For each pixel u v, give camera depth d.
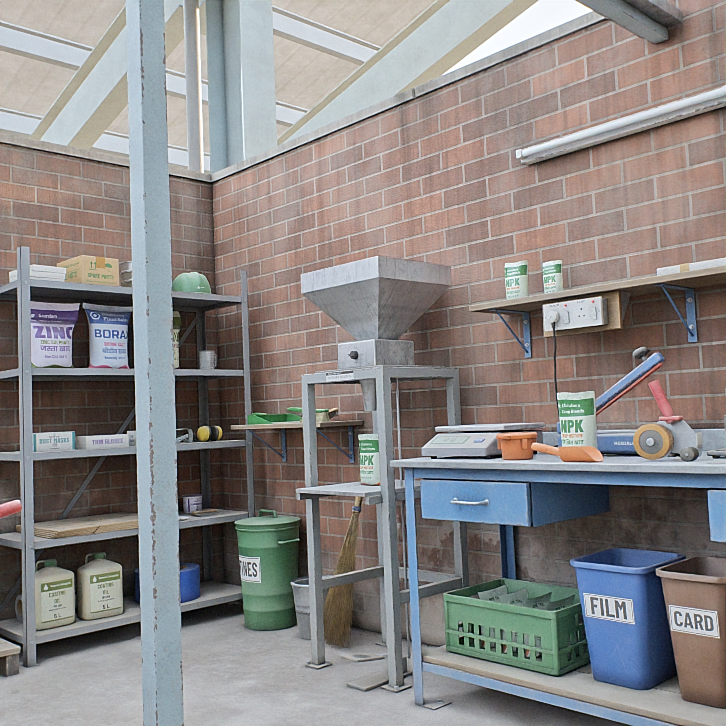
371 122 3.908
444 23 7.825
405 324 3.399
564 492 2.669
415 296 3.328
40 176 4.172
